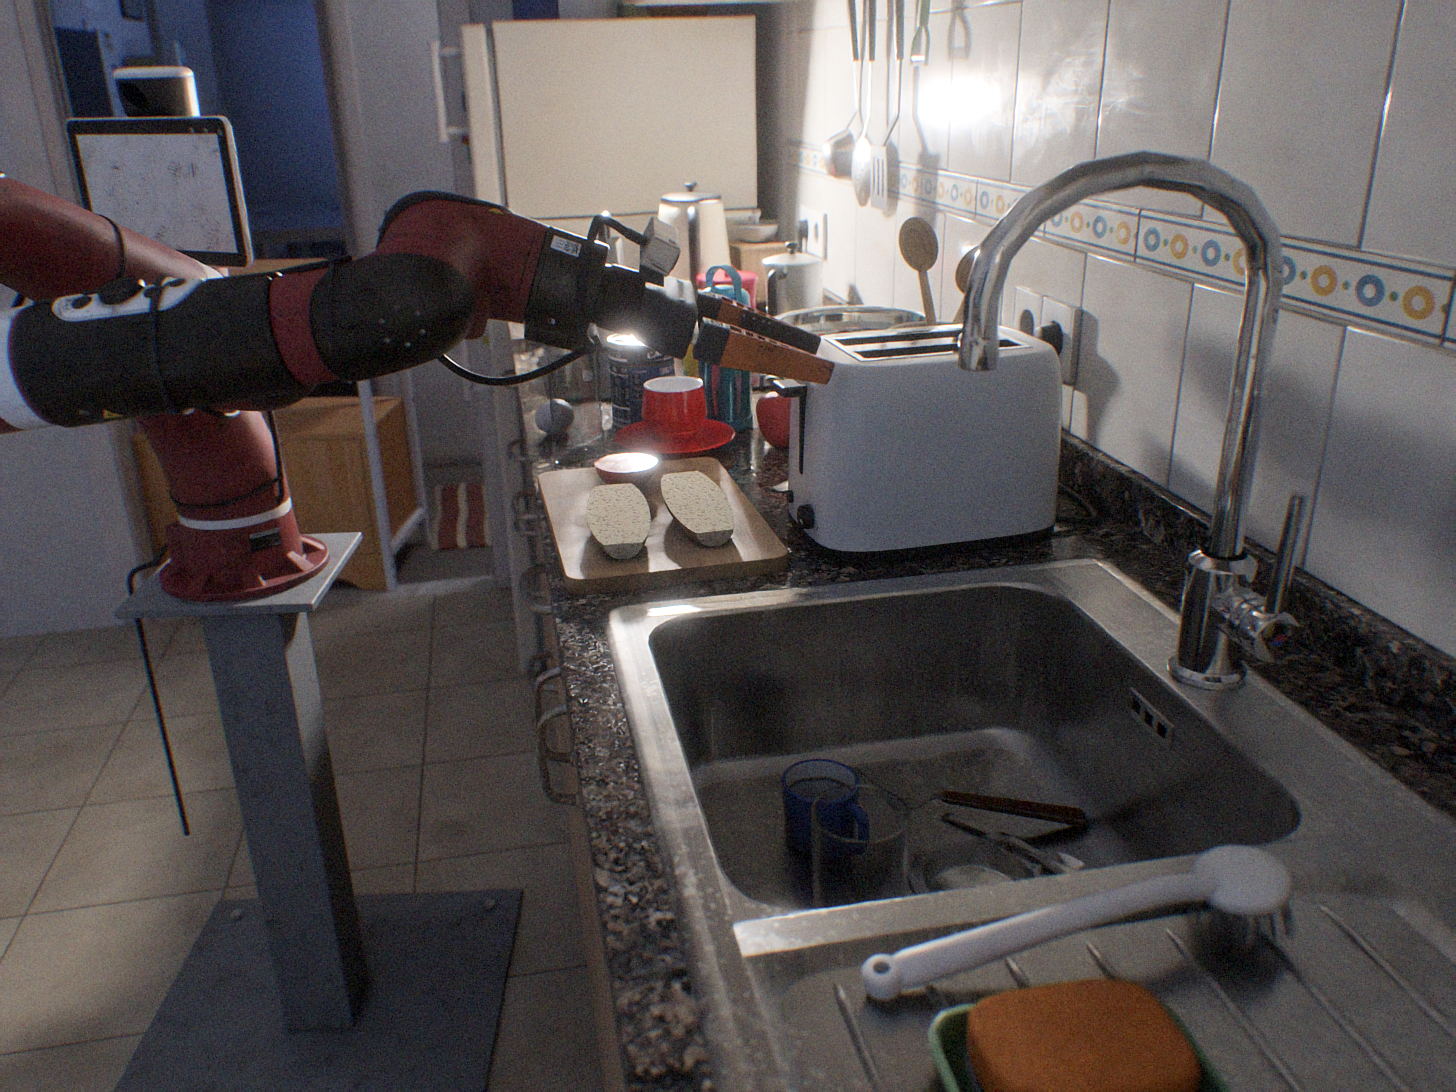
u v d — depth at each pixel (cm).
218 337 80.2
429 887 208.5
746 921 64.3
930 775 105.7
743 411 151.5
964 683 108.3
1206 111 100.9
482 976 185.6
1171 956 62.0
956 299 158.9
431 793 235.9
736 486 127.5
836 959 62.0
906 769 106.7
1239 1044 56.4
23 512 298.2
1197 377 105.9
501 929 195.7
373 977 186.0
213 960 190.6
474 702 269.8
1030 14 130.6
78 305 81.4
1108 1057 50.9
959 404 105.9
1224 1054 55.8
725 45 231.5
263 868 164.8
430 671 284.5
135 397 82.4
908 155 171.6
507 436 252.2
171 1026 177.5
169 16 723.6
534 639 270.9
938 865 95.6
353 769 244.9
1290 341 93.1
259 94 608.4
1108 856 93.8
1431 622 81.5
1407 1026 57.2
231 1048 173.1
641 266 95.1
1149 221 111.0
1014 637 106.8
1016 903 65.1
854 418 104.8
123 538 304.0
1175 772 86.7
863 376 103.9
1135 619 97.7
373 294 80.4
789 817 95.2
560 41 225.7
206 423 139.4
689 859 69.5
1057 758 104.5
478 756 248.3
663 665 99.9
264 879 165.5
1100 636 96.4
